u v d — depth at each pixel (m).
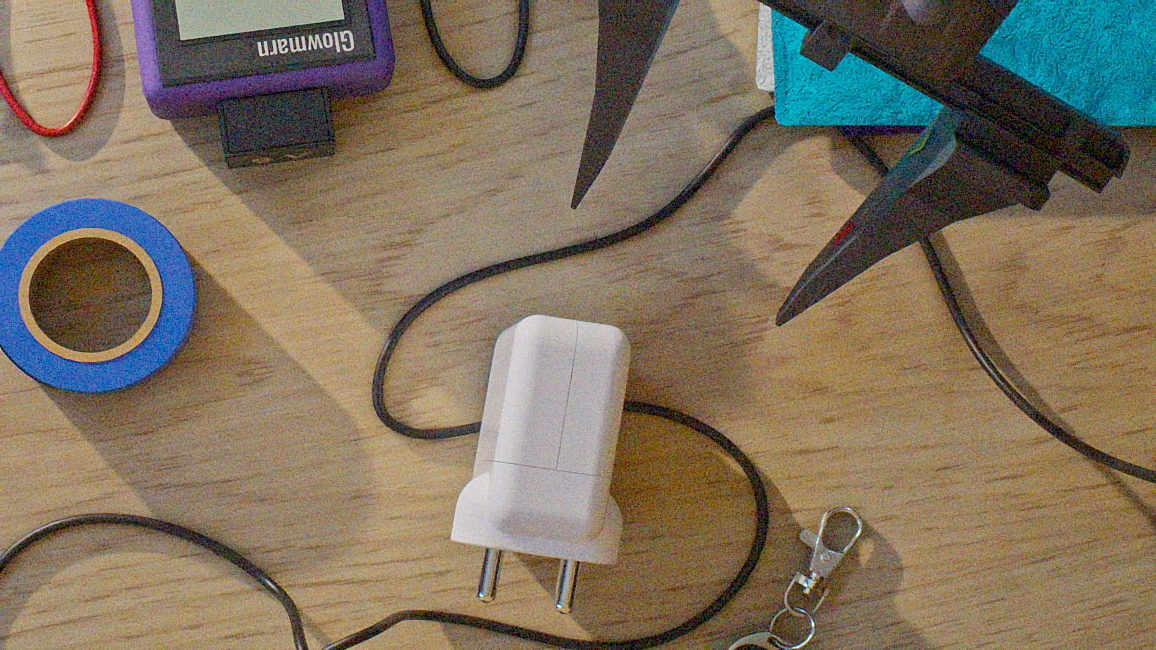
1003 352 0.575
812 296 0.494
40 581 0.560
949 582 0.556
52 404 0.575
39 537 0.561
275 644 0.554
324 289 0.584
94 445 0.571
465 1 0.608
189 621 0.556
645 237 0.587
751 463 0.565
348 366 0.577
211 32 0.568
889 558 0.558
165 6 0.571
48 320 0.582
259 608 0.557
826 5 0.396
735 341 0.578
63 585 0.559
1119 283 0.580
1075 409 0.570
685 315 0.580
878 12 0.390
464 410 0.573
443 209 0.590
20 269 0.567
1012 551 0.558
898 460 0.567
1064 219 0.587
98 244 0.588
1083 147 0.475
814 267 0.501
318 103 0.570
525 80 0.601
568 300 0.582
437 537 0.562
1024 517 0.561
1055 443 0.567
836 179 0.591
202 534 0.563
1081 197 0.588
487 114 0.598
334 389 0.575
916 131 0.588
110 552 0.562
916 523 0.561
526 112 0.598
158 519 0.565
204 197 0.592
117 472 0.569
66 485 0.568
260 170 0.594
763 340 0.578
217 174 0.594
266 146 0.566
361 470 0.568
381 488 0.567
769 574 0.558
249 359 0.578
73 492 0.567
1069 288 0.580
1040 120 0.474
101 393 0.565
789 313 0.498
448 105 0.599
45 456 0.570
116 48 0.605
